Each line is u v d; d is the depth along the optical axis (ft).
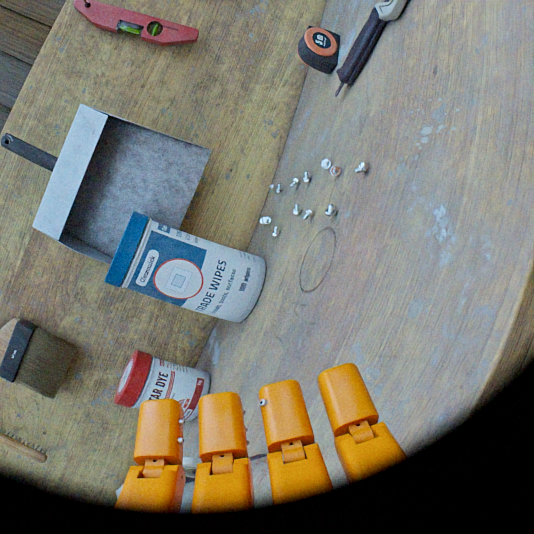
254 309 1.724
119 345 2.060
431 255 0.785
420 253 0.832
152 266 1.763
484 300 0.531
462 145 0.867
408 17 1.485
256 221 2.416
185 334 2.124
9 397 1.804
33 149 2.220
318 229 1.527
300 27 2.889
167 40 2.638
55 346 1.933
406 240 0.923
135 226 1.865
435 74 1.140
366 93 1.649
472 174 0.778
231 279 1.774
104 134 2.412
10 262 2.179
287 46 2.831
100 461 1.666
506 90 0.762
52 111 2.539
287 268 1.625
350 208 1.347
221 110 2.641
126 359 2.027
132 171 2.337
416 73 1.271
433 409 0.445
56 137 2.486
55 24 2.736
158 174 2.320
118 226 2.254
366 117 1.555
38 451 1.520
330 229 1.422
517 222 0.557
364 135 1.505
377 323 0.831
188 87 2.673
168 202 2.270
